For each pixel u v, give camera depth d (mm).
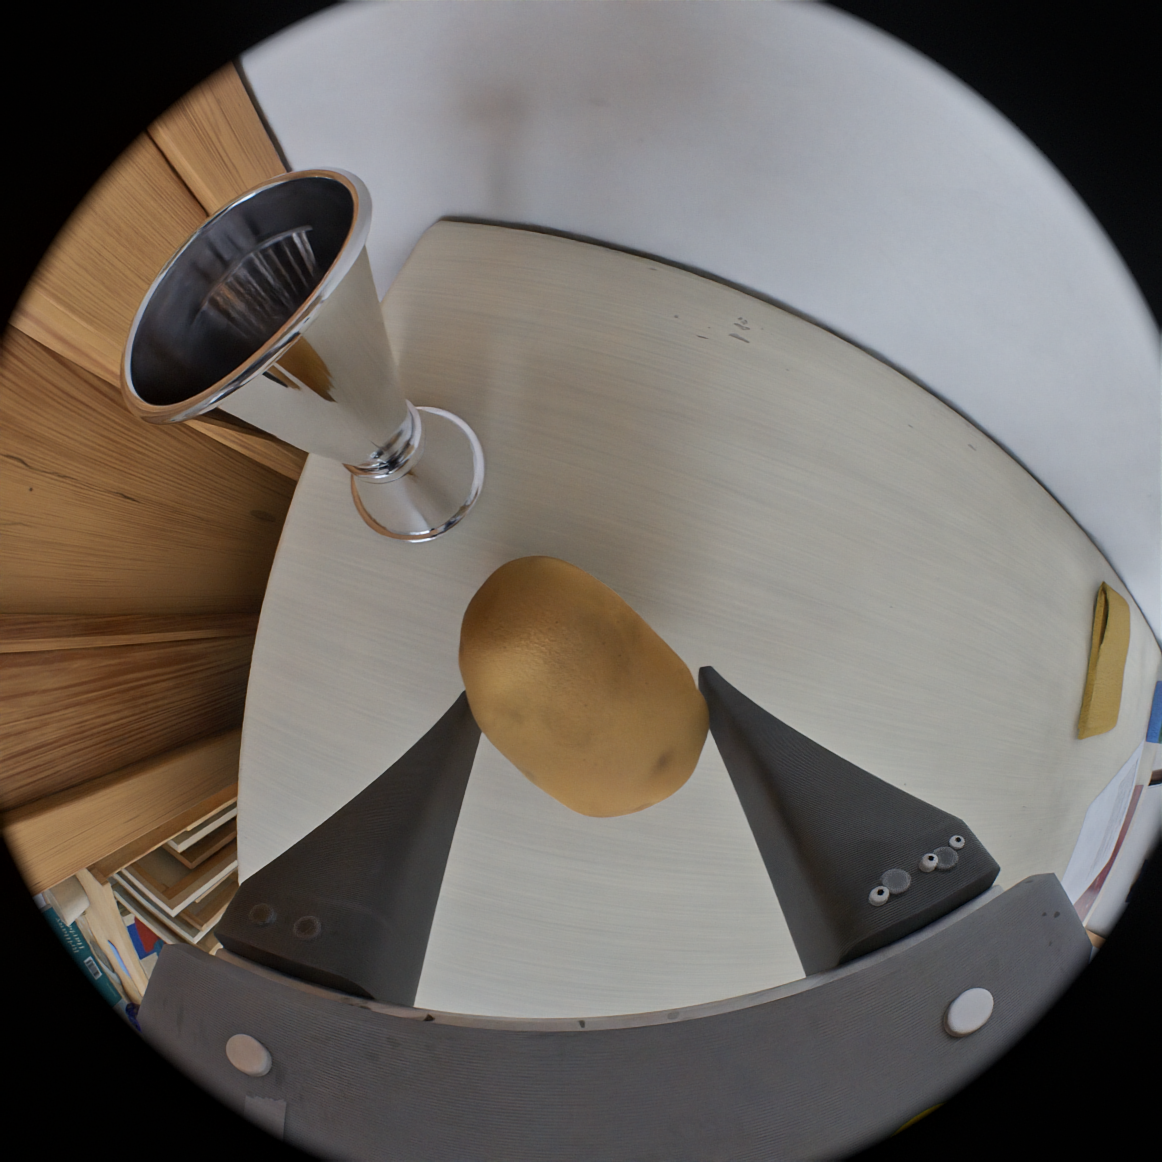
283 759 121
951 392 140
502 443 129
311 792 121
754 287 140
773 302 144
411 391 128
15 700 50
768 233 111
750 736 82
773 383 136
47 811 54
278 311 57
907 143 50
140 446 109
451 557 127
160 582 140
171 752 148
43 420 54
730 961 128
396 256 167
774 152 77
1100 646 142
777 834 62
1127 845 505
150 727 133
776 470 135
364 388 58
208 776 175
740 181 93
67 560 82
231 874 714
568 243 134
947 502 140
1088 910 153
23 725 53
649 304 134
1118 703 144
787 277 128
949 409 143
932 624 137
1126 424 72
